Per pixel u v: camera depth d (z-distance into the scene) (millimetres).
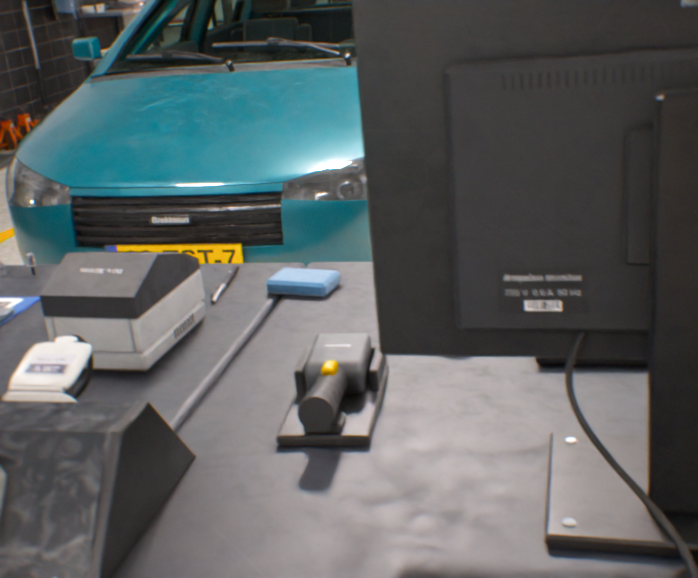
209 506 931
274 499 932
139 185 3541
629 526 827
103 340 1227
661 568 792
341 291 1455
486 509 887
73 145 3837
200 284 1371
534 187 800
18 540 852
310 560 838
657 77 750
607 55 757
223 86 4146
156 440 927
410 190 851
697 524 823
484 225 820
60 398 971
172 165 3577
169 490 956
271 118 3773
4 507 864
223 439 1053
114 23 10278
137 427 888
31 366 1009
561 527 832
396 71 817
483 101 784
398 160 844
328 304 1409
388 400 1106
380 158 847
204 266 1625
